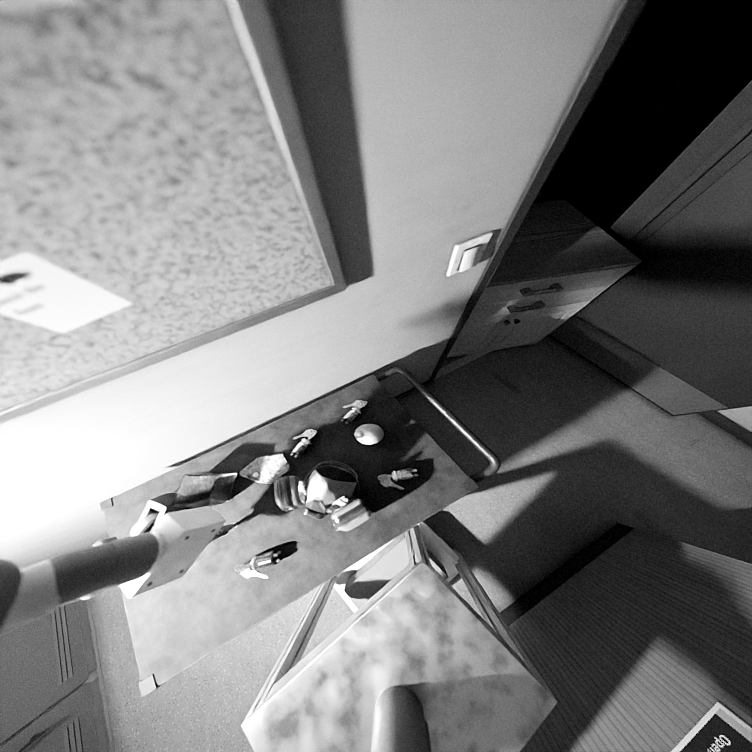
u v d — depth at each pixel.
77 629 1.015
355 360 0.703
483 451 0.619
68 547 0.961
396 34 0.190
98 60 0.136
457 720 0.454
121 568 0.336
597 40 0.263
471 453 1.355
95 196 0.180
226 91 0.167
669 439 1.348
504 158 0.339
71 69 0.135
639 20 1.504
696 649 0.620
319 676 0.488
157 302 0.271
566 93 0.299
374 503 0.567
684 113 2.491
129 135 0.164
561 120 0.324
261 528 0.552
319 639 1.022
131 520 0.571
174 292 0.270
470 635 0.507
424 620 0.521
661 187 0.913
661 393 1.364
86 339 0.269
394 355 0.822
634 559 0.941
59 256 0.199
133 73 0.145
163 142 0.173
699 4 1.775
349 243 0.339
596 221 2.324
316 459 0.620
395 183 0.295
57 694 0.875
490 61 0.234
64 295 0.224
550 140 0.346
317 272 0.341
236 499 0.583
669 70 2.029
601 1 0.234
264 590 0.499
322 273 0.347
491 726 0.449
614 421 1.408
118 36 0.133
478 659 0.490
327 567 0.513
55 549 0.904
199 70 0.155
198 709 0.942
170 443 0.605
